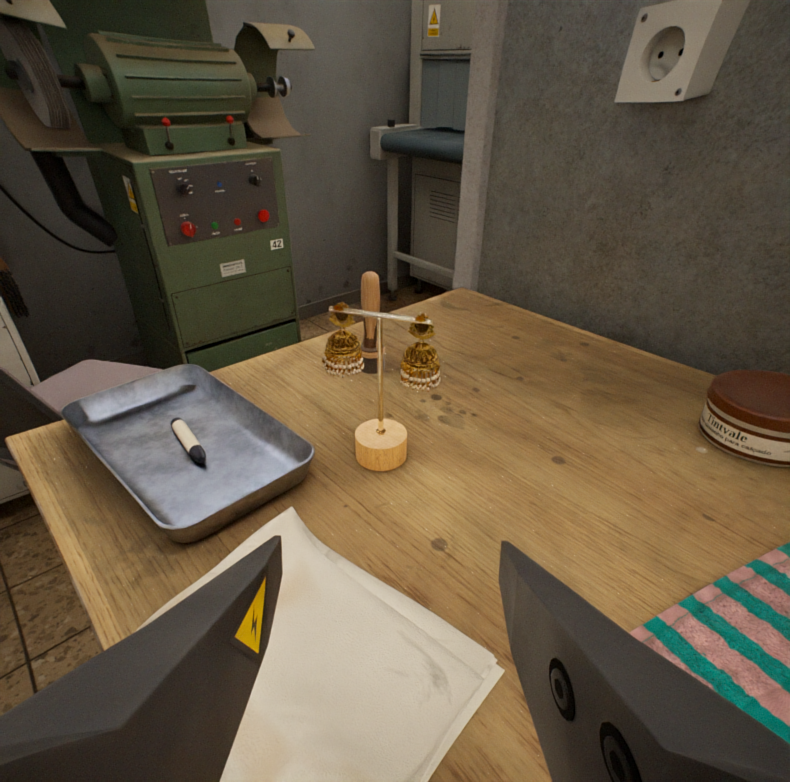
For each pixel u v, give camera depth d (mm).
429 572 400
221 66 1716
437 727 305
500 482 484
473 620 367
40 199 1980
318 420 568
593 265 751
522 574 104
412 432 549
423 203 2880
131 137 1736
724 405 507
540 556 413
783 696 331
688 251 656
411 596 383
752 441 499
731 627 361
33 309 2093
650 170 659
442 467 501
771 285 610
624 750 72
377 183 2854
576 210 744
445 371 656
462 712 317
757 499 468
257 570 104
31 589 1443
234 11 2140
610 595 384
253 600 101
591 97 683
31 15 1425
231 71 1732
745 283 626
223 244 1841
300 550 406
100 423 559
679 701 72
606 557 413
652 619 363
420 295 3168
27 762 54
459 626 363
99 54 1563
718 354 671
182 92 1659
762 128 579
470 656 341
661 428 553
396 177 2768
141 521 447
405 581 393
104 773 65
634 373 648
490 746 304
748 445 502
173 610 90
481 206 850
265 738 285
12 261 2000
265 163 1820
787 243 590
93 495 474
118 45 1576
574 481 485
